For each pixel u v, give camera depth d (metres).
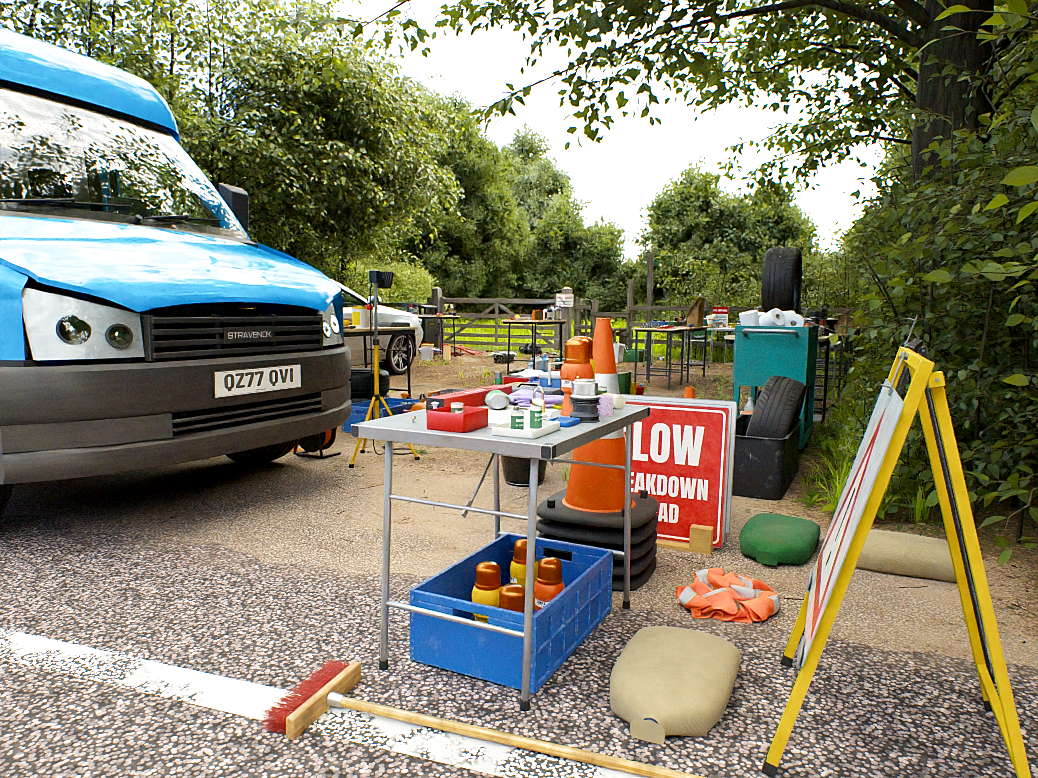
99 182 5.072
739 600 2.485
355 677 1.966
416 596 2.067
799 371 4.652
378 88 13.386
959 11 2.066
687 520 3.140
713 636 2.055
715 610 2.452
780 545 2.926
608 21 6.910
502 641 1.953
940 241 2.838
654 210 29.376
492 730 1.713
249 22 13.131
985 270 2.372
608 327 2.759
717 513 3.088
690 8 7.238
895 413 1.479
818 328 5.236
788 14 7.713
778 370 4.709
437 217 28.729
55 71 4.074
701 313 10.643
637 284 31.037
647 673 1.843
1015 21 1.978
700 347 14.451
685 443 3.128
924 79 6.417
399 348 10.664
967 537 1.434
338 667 1.974
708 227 29.582
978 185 3.257
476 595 2.204
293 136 13.231
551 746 1.660
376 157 14.376
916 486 3.569
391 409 5.754
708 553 3.059
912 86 23.108
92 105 4.386
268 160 13.033
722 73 8.855
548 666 2.011
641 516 2.684
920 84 6.489
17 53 3.921
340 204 14.203
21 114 4.072
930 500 2.952
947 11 2.071
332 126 14.033
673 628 2.100
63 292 3.559
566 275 32.114
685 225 29.253
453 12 8.102
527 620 1.839
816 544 3.115
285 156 12.410
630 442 2.400
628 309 15.032
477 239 30.301
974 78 6.176
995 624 1.430
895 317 4.032
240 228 4.594
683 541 3.151
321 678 1.970
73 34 10.329
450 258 31.208
